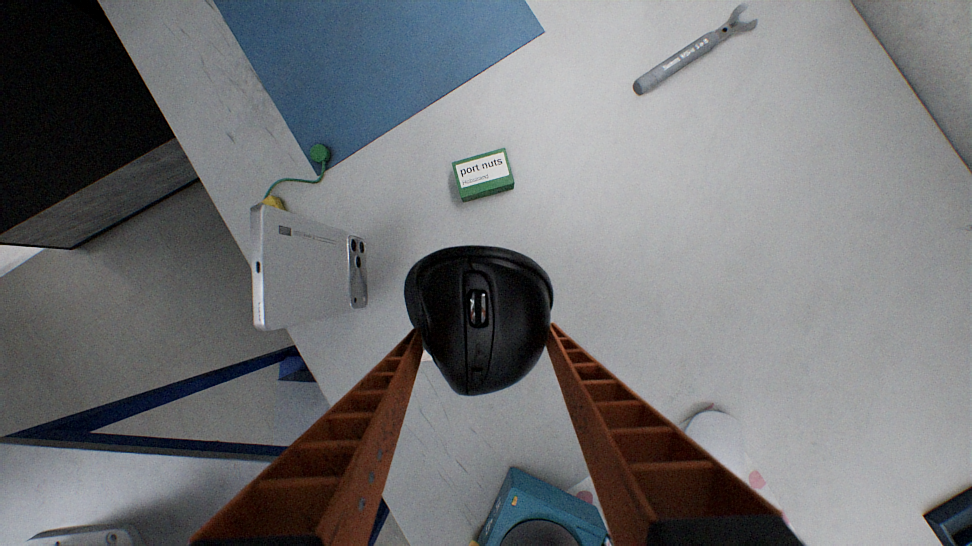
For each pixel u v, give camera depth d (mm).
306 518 79
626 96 365
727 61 361
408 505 366
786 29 358
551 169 367
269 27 385
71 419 512
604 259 362
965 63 313
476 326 133
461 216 371
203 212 1268
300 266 249
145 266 1274
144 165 1077
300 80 382
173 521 425
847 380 347
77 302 1284
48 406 1280
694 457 82
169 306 1265
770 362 351
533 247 366
